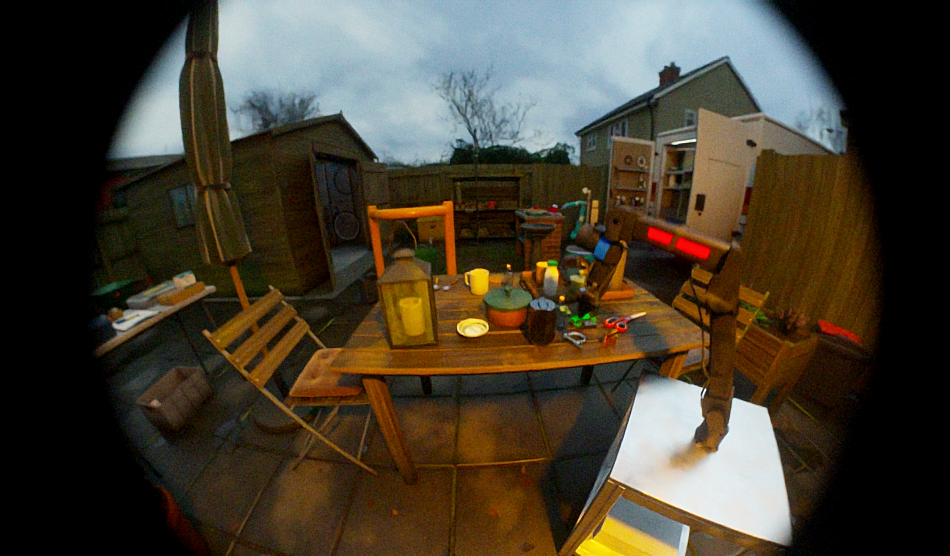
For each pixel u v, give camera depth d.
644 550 0.465
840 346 0.812
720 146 1.904
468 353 0.653
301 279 2.761
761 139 1.797
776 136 1.770
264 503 0.703
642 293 0.990
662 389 0.594
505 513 0.795
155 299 0.892
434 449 1.078
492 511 0.803
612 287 0.953
